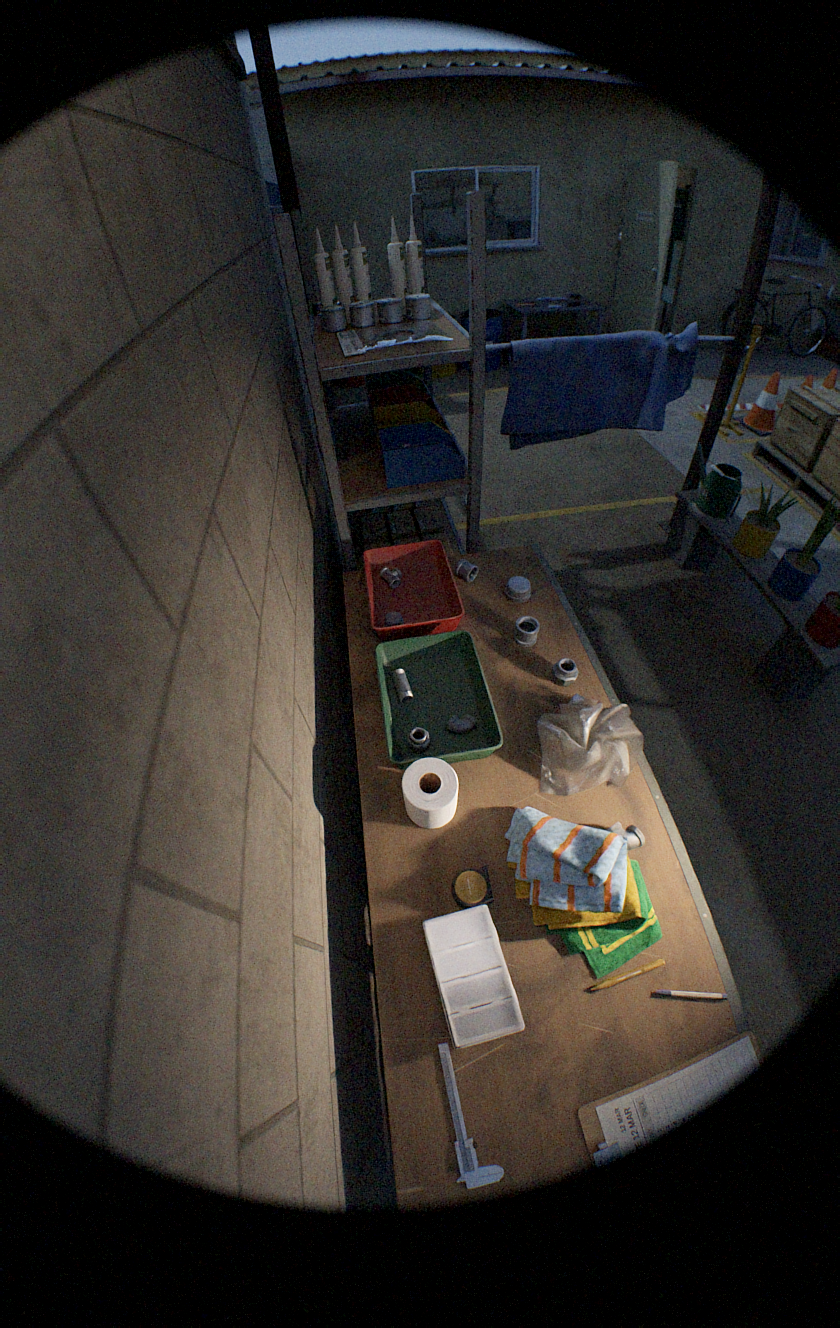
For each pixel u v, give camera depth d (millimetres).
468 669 1112
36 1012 162
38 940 179
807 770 1518
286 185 1276
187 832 357
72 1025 180
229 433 665
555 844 760
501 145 3375
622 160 3418
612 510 2763
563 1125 510
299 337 996
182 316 505
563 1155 478
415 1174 490
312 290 1515
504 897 770
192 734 403
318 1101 507
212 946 352
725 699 1800
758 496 2714
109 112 311
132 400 366
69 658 252
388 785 948
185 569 444
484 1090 566
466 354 1062
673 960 646
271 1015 437
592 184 3612
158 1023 249
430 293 4403
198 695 431
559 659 1106
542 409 1951
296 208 1334
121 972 231
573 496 2904
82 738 251
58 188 250
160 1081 228
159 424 419
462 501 2992
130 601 332
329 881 886
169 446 438
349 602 1329
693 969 628
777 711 1714
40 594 233
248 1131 308
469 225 852
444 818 845
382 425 1408
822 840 1331
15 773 194
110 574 309
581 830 770
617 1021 601
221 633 521
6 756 190
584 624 2186
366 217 3826
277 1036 437
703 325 4669
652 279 3699
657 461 3101
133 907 262
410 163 3487
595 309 4026
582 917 693
